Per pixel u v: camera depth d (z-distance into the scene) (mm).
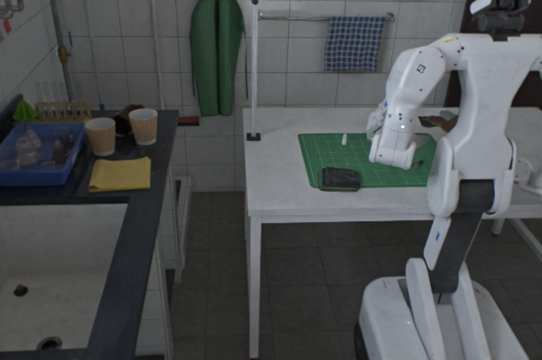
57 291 1716
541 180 1654
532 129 2389
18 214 1629
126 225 1495
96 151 1831
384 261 2771
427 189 1730
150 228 1486
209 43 2705
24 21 2200
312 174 1978
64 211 1636
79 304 1669
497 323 1904
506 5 1427
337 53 2826
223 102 2829
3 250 1693
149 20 2729
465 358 1835
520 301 2539
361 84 3007
